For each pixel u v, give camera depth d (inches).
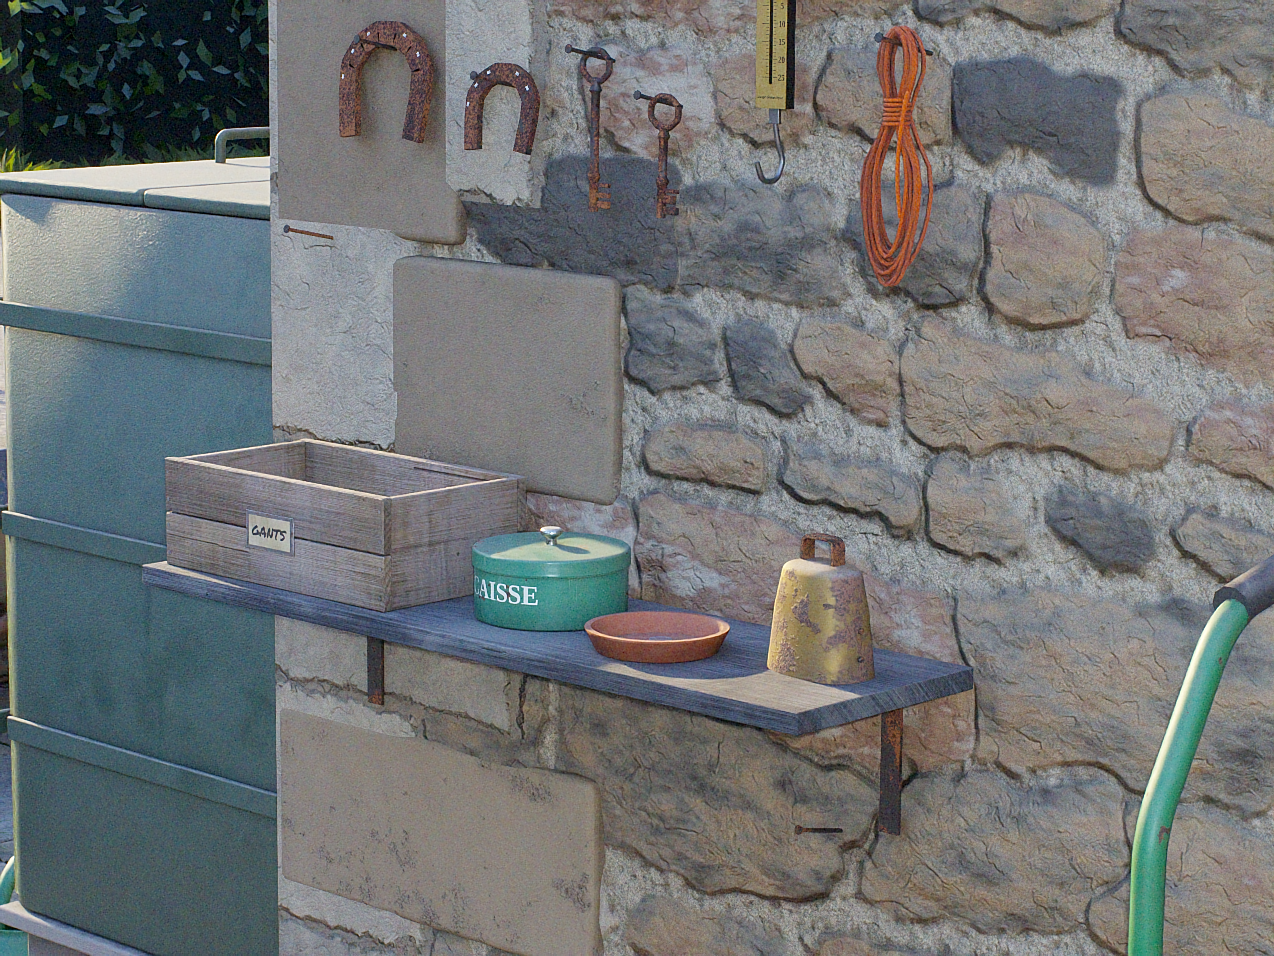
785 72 114.39
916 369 113.59
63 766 155.87
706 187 119.80
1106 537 108.66
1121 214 107.26
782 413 118.49
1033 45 108.94
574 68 123.92
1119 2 106.08
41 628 155.78
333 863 138.37
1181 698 93.53
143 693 150.75
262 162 163.13
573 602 117.78
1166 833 92.25
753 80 117.56
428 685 132.87
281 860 140.89
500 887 131.20
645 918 126.72
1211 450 105.82
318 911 139.55
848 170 115.25
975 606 113.31
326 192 133.64
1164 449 106.88
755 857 121.20
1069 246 108.11
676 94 119.87
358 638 135.57
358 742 136.28
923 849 115.59
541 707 128.63
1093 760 110.32
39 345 153.18
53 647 155.28
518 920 130.69
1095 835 110.44
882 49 110.46
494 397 128.18
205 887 149.23
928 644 114.50
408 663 133.57
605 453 124.32
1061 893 111.77
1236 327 104.42
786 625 111.31
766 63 114.95
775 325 118.14
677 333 121.37
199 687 147.75
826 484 116.96
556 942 129.29
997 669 112.59
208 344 143.87
